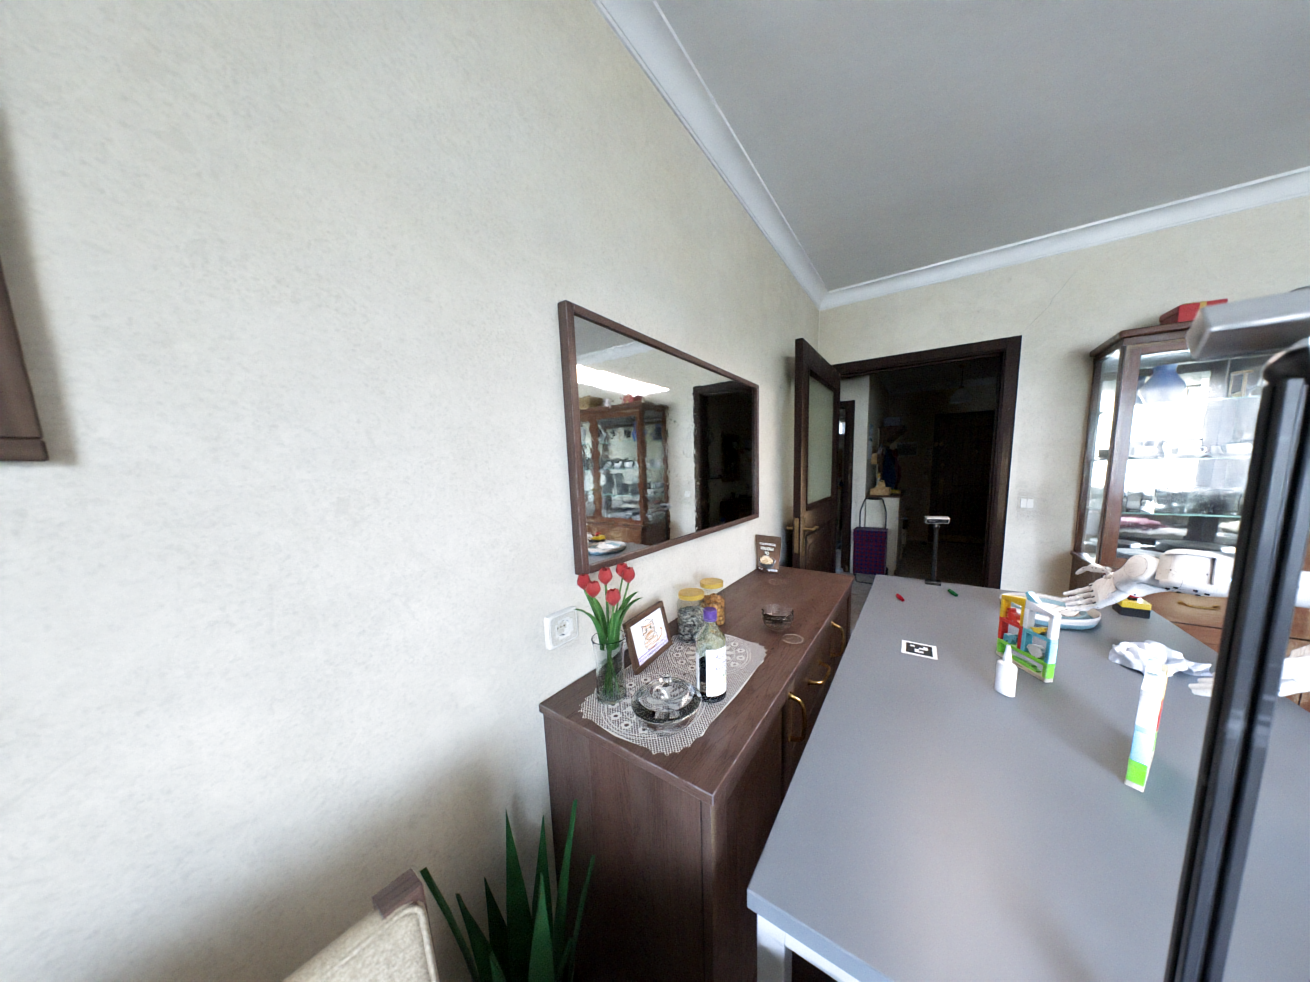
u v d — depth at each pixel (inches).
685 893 26.10
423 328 24.15
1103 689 34.25
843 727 30.05
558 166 31.96
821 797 23.80
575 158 33.39
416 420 24.07
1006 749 27.42
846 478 168.81
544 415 32.00
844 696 34.03
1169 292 70.59
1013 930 16.88
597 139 35.38
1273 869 19.14
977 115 49.52
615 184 37.59
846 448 169.12
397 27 22.26
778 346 78.71
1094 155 56.49
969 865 19.63
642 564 44.14
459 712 27.23
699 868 25.08
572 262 33.66
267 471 18.75
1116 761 26.13
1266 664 10.02
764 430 74.40
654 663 38.96
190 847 17.31
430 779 25.81
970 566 178.82
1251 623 10.05
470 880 28.53
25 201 13.49
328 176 20.09
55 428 14.16
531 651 32.05
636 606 43.59
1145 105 48.61
